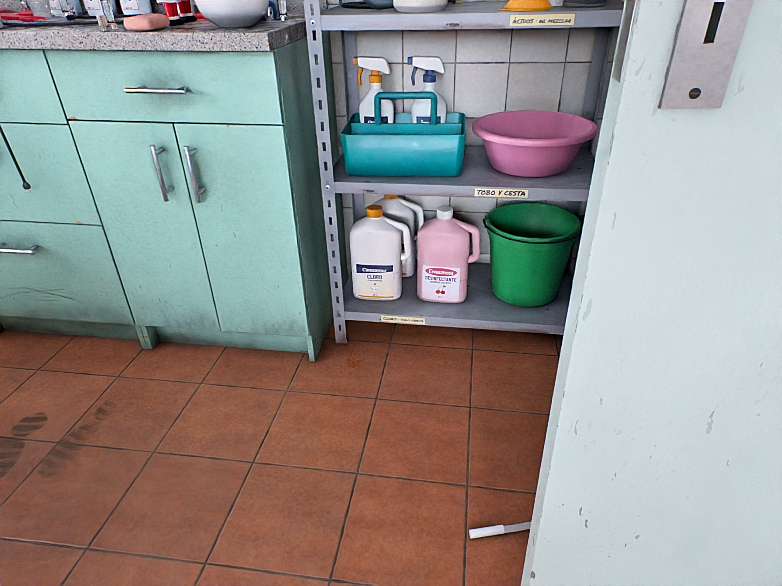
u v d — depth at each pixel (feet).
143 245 4.743
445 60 5.047
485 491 3.904
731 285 1.444
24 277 5.139
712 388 1.622
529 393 4.774
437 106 4.781
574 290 1.607
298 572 3.421
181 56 3.850
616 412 1.713
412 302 5.365
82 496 3.960
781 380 1.579
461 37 4.928
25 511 3.868
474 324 5.103
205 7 3.783
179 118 4.090
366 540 3.595
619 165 1.316
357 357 5.266
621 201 1.361
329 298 5.629
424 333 5.583
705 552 2.000
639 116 1.253
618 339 1.572
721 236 1.378
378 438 4.359
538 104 5.121
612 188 1.346
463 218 5.829
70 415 4.679
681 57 1.168
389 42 5.041
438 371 5.057
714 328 1.517
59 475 4.130
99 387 4.981
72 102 4.157
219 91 3.937
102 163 4.387
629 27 1.193
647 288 1.477
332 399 4.763
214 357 5.319
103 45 3.815
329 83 5.153
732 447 1.730
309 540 3.606
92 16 4.712
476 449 4.240
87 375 5.132
